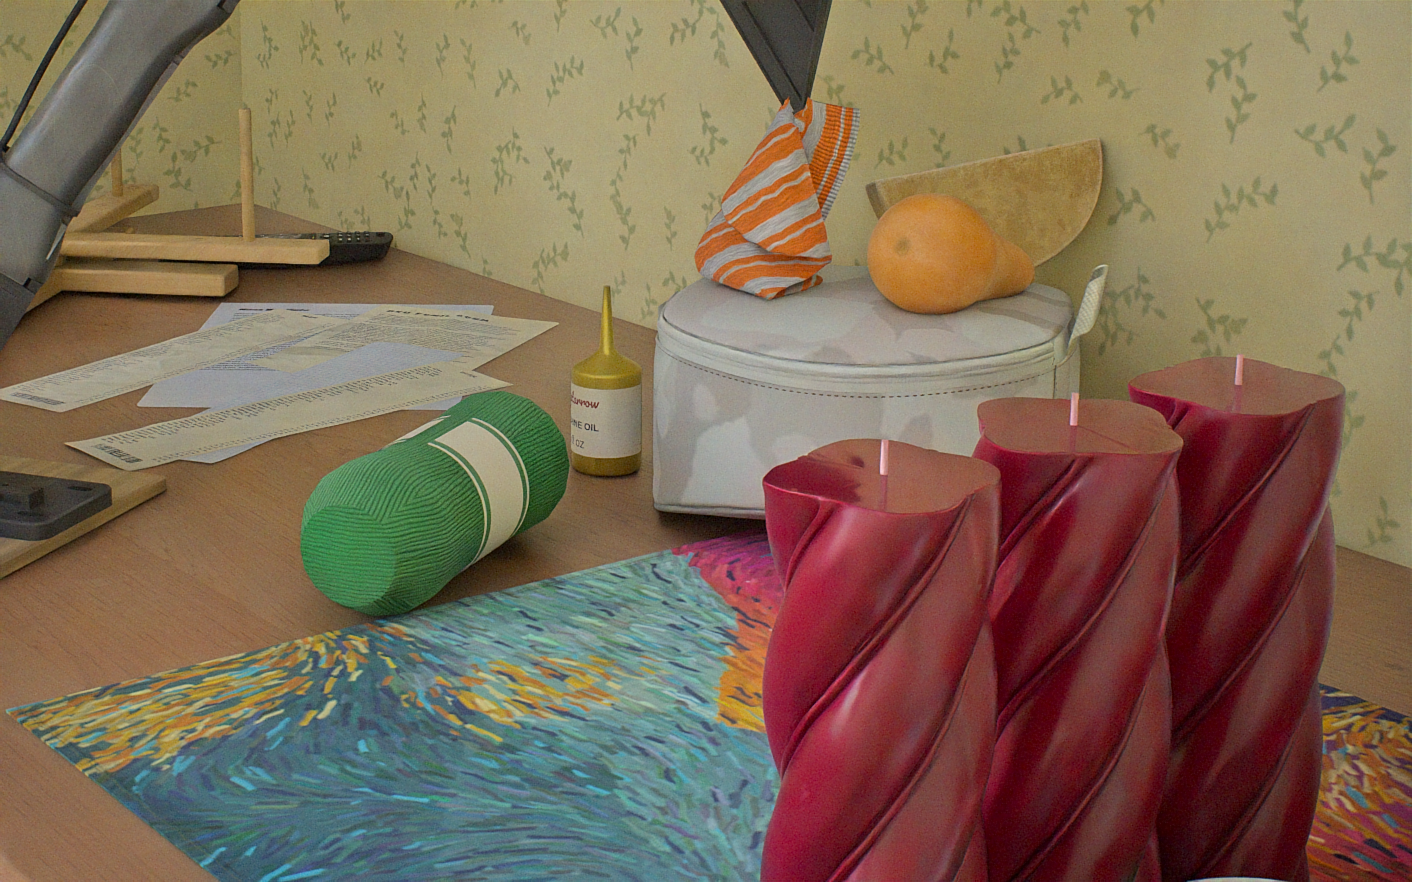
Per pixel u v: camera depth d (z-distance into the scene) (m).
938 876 0.764
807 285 1.364
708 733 1.065
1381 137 1.283
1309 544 0.860
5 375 1.668
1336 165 1.308
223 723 1.078
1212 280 1.388
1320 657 0.872
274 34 2.244
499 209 1.977
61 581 1.262
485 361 1.699
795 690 0.768
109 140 1.303
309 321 1.815
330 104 2.177
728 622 1.199
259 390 1.624
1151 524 0.811
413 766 1.032
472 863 0.944
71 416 1.568
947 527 0.743
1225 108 1.364
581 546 1.315
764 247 1.338
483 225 1.999
